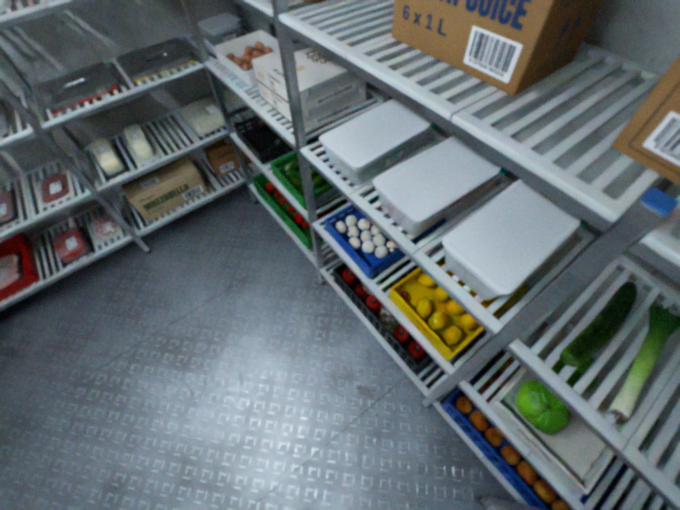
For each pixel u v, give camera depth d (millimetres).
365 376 1607
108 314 1827
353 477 1366
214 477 1374
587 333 660
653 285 762
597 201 390
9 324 1799
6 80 1420
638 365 631
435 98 525
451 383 1081
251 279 1939
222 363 1658
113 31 1556
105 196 2079
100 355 1690
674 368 648
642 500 826
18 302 1881
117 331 1767
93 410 1534
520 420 936
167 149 1762
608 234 399
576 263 459
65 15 1406
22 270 1773
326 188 1423
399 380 1591
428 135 1106
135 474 1381
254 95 1280
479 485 1335
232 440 1456
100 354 1693
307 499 1325
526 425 928
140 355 1688
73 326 1787
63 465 1399
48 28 1398
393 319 1454
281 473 1380
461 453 1406
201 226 2184
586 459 872
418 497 1319
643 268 801
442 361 1061
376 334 1528
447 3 525
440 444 1428
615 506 1270
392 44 655
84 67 1578
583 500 1123
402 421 1487
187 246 2091
